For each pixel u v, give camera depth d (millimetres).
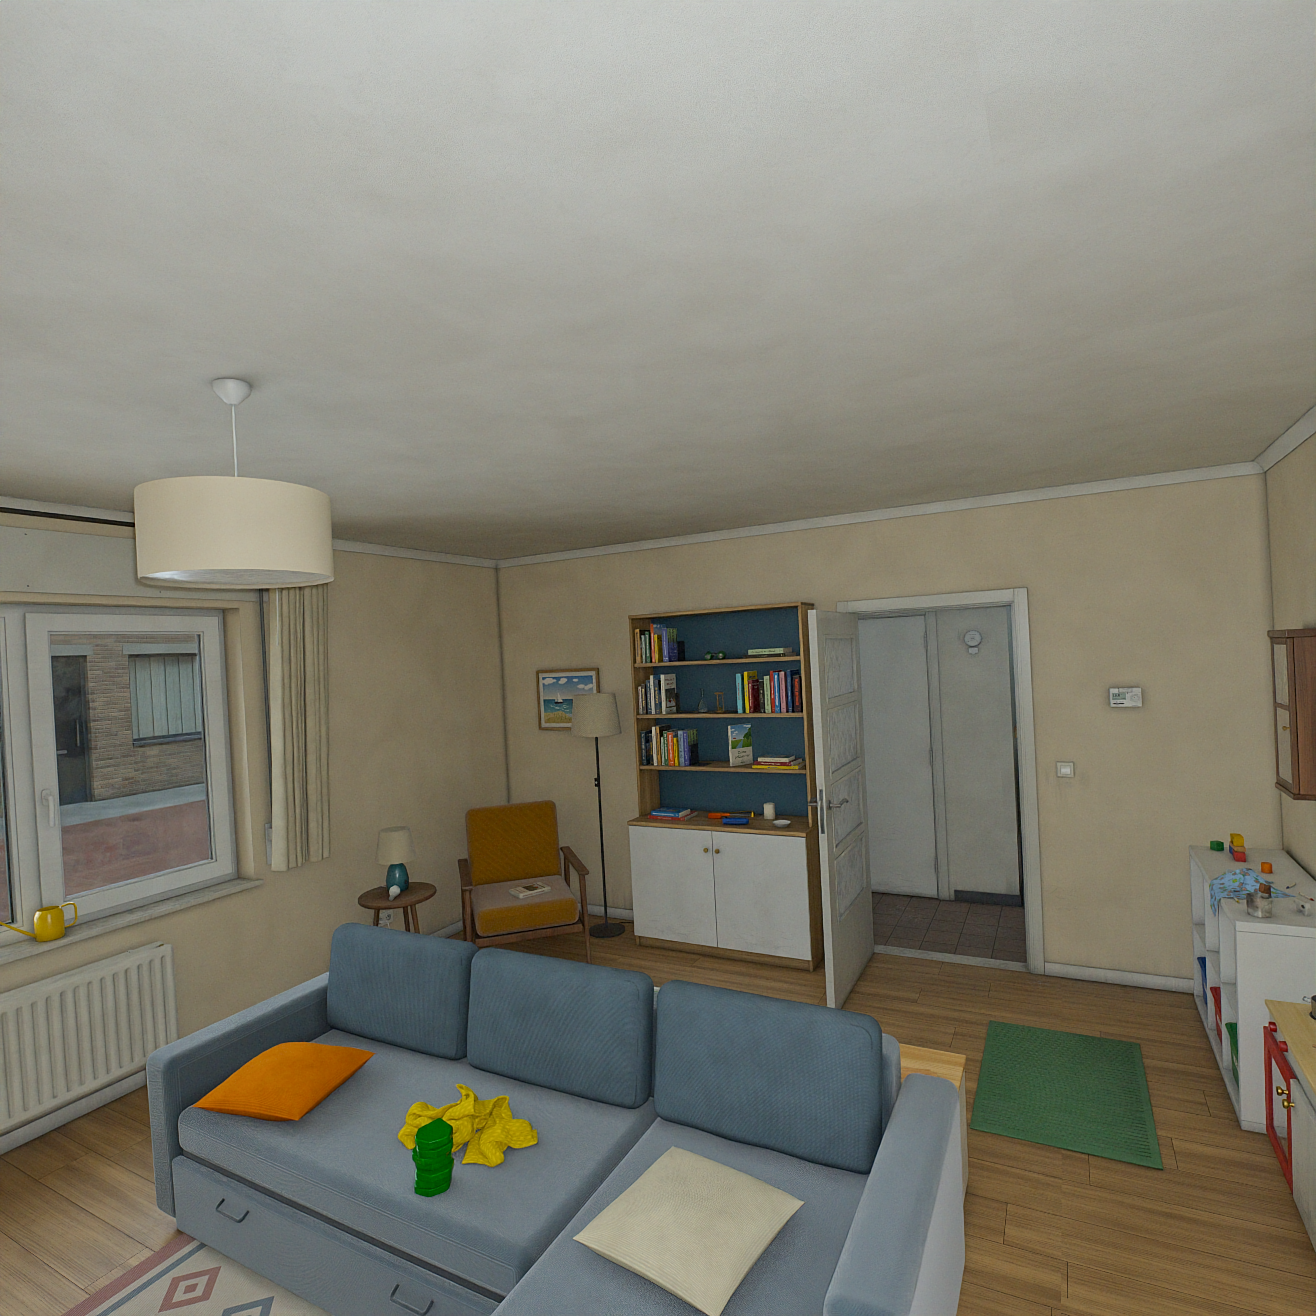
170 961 3409
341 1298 2032
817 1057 2016
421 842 4968
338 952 2908
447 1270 1876
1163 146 1197
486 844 4920
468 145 1123
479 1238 1836
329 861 4340
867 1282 1449
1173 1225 2284
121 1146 2949
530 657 5637
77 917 3264
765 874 4371
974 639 5182
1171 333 1971
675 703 4972
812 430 2719
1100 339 1993
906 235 1437
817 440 2854
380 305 1609
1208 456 3423
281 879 4068
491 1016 2523
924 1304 1547
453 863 5218
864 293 1671
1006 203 1343
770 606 4447
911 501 4192
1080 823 3980
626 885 5303
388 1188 2017
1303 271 1646
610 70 991
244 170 1147
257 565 1818
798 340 1912
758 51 971
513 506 3780
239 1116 2380
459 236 1365
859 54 984
